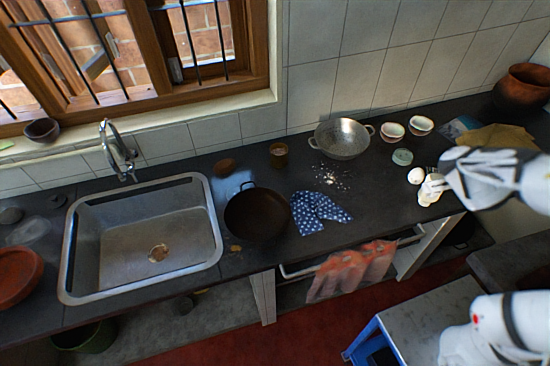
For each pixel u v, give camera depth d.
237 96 1.274
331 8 1.019
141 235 1.319
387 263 1.135
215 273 1.010
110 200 1.229
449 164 0.783
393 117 1.470
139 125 1.173
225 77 1.233
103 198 1.209
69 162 1.170
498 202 0.770
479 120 1.448
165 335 1.639
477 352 0.811
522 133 1.375
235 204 1.130
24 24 0.914
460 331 0.887
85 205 1.206
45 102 1.077
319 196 1.163
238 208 1.135
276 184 1.232
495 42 1.349
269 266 1.026
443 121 1.448
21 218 1.151
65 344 1.486
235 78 1.249
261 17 1.073
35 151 1.107
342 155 1.200
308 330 1.700
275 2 0.967
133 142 1.187
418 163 1.290
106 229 1.333
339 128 1.359
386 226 1.108
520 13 1.271
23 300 0.966
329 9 1.019
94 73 1.245
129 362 1.593
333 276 1.082
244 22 1.130
